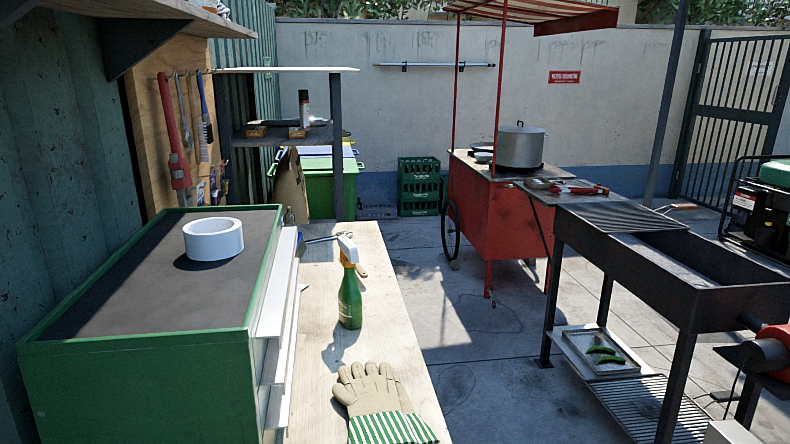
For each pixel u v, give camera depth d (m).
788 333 1.278
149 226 0.970
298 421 0.878
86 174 0.842
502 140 3.033
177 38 1.328
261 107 3.223
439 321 2.931
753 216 3.962
